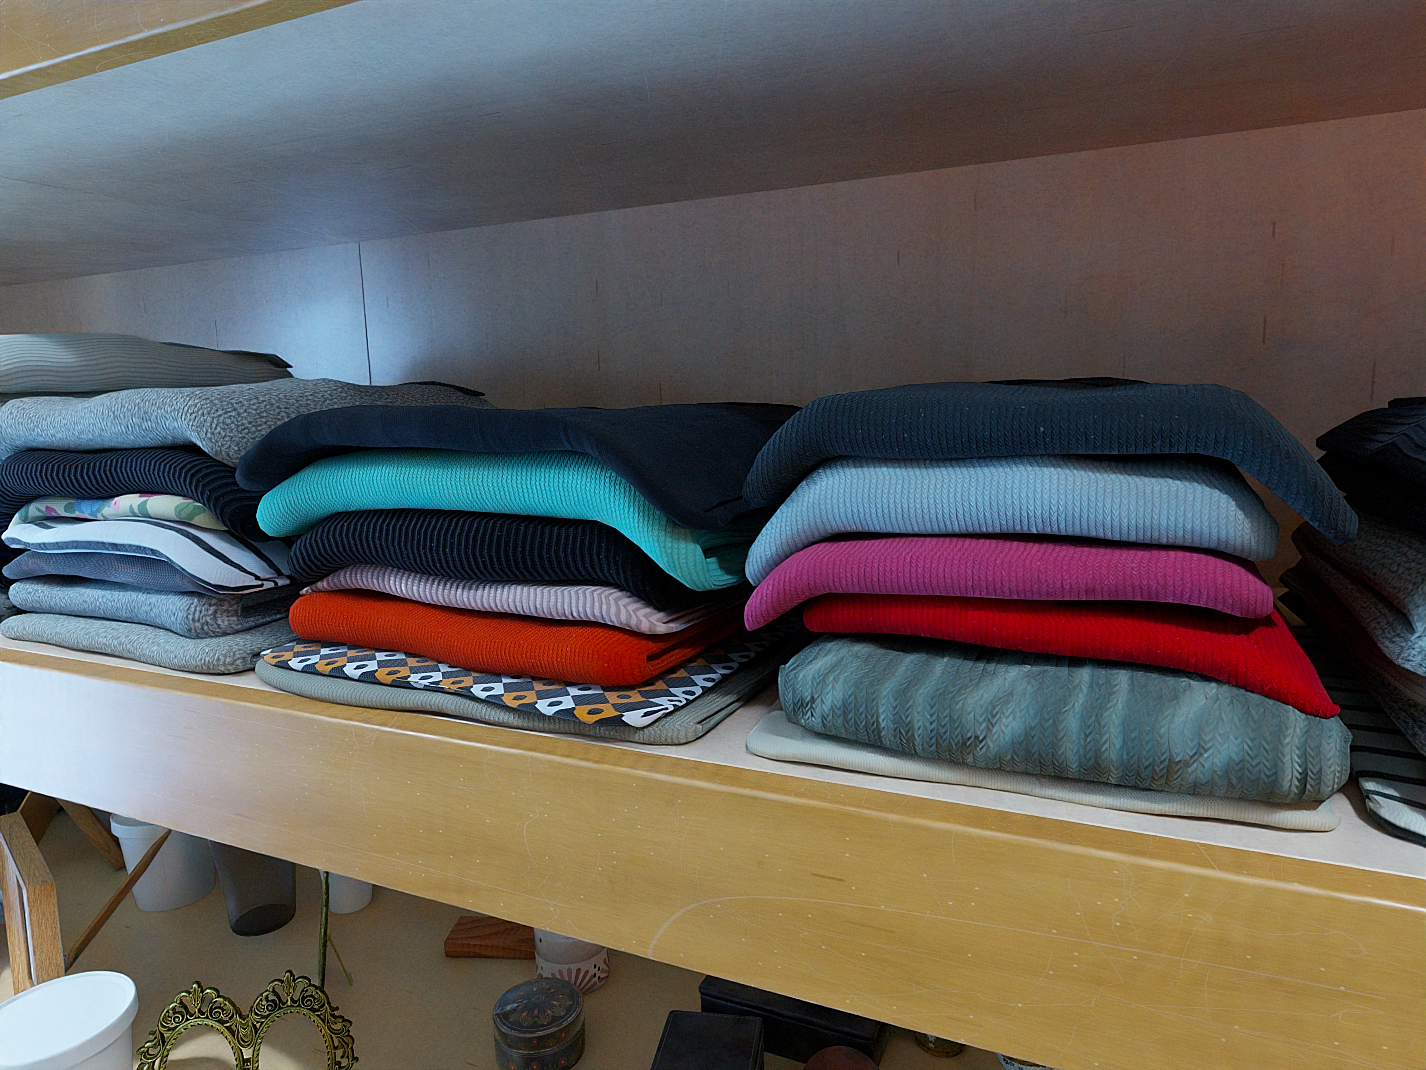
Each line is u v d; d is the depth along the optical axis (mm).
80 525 510
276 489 449
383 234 892
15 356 612
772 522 354
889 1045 748
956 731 314
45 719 514
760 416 517
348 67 447
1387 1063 255
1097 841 285
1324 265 593
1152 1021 280
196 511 490
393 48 425
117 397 504
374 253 924
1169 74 487
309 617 466
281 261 980
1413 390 583
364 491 428
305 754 426
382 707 423
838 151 626
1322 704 284
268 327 1003
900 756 335
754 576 366
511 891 384
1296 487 270
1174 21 416
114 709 484
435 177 671
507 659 403
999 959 298
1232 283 616
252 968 872
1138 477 294
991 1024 302
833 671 336
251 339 1017
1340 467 443
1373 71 490
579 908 370
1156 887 274
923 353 710
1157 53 455
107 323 1117
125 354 676
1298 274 600
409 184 690
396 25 399
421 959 879
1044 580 306
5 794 1154
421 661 445
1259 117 570
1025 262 669
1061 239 656
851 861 315
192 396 493
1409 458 315
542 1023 722
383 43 419
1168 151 620
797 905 327
